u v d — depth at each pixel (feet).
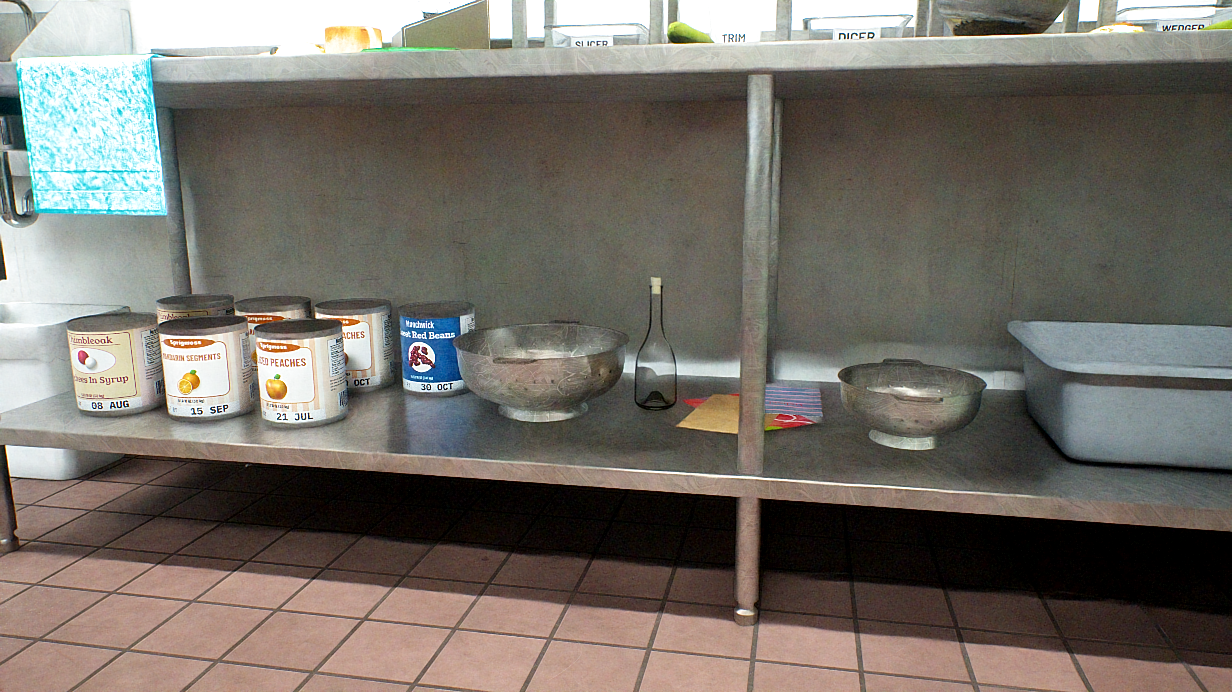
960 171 6.127
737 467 4.674
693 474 4.632
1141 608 4.967
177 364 5.459
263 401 5.449
